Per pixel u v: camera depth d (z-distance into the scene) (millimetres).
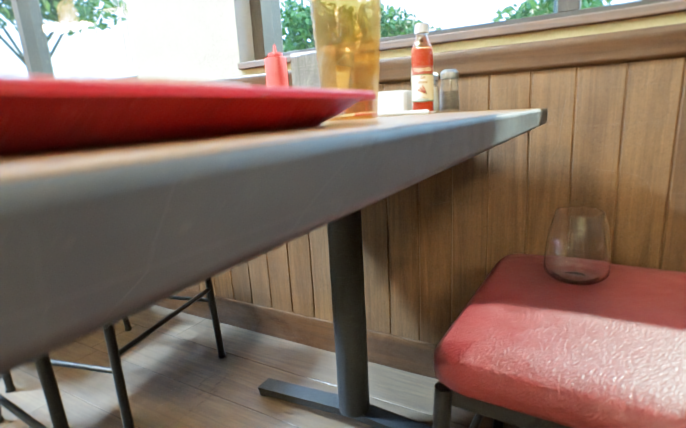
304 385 1213
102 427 1084
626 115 853
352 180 157
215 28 1324
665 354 445
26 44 1989
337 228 896
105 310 78
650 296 575
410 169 207
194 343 1476
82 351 1461
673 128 821
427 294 1165
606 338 480
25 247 66
